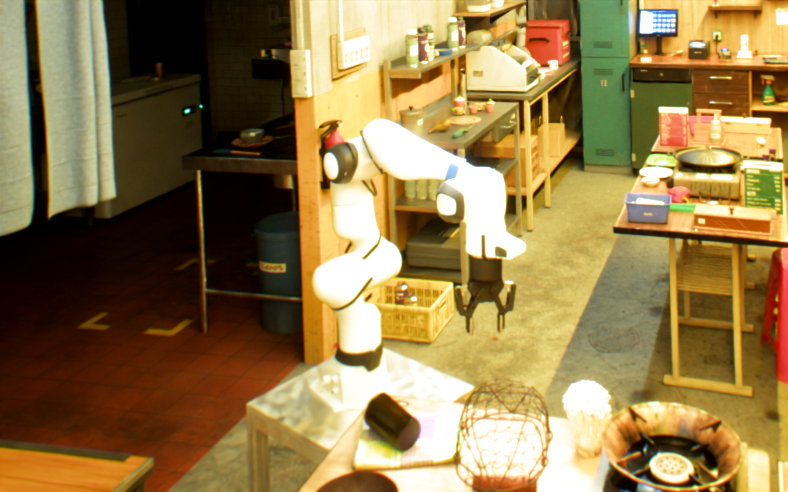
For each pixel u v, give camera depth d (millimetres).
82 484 2727
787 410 3424
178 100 6500
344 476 1796
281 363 3892
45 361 4049
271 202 6188
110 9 6797
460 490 1812
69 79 2665
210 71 7960
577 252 5048
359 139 2208
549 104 7239
